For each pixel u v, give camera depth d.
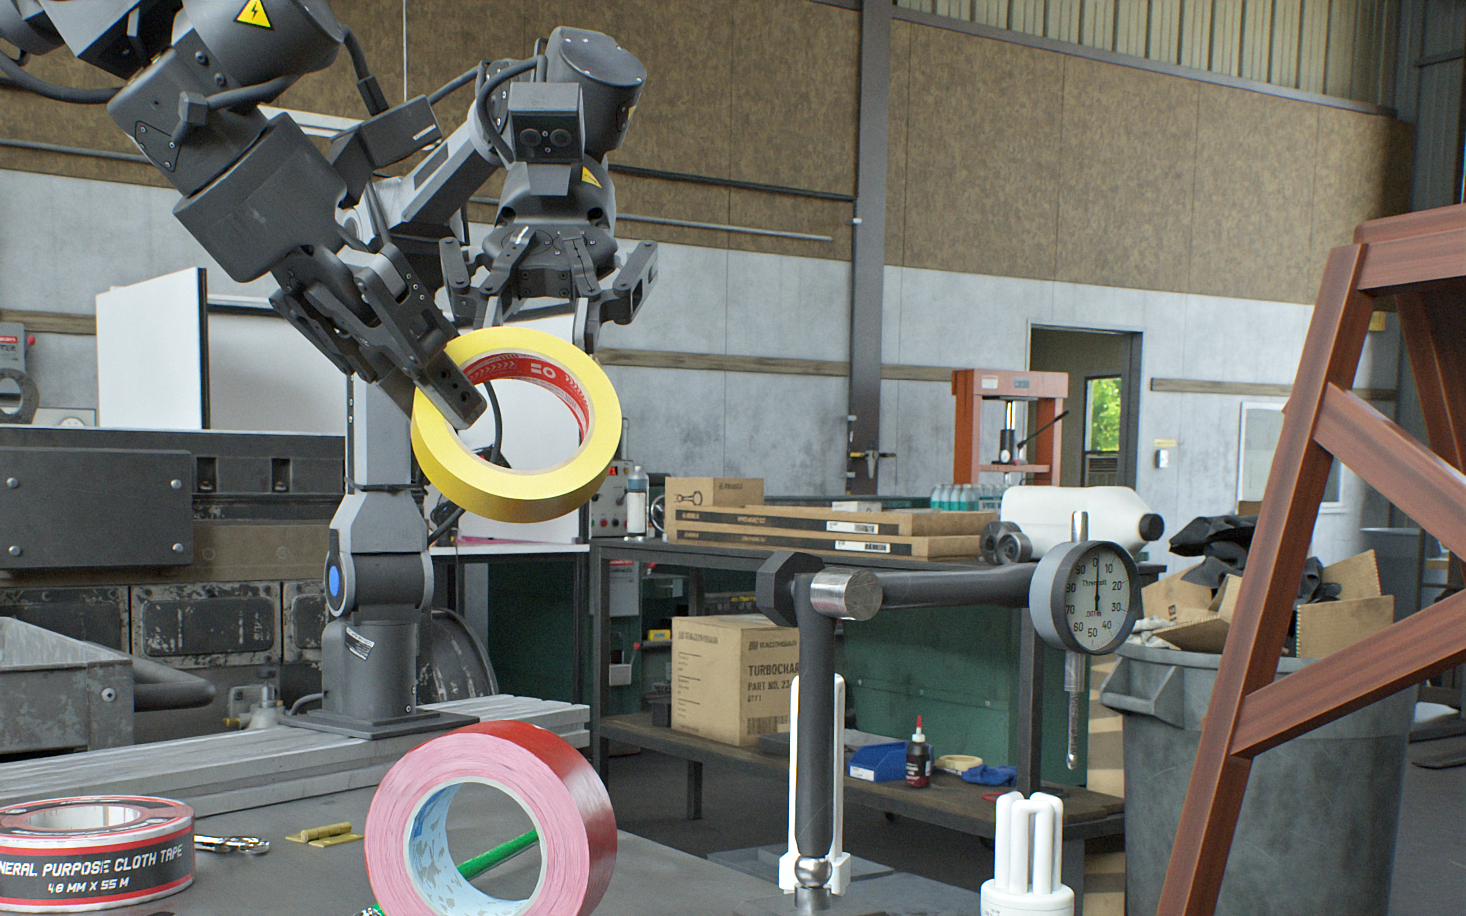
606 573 4.983
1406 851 4.924
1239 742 1.417
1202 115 10.238
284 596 3.203
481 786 1.354
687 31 8.073
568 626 6.324
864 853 4.805
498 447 1.440
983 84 9.199
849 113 8.685
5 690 1.349
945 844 4.935
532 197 0.987
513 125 0.945
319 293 0.798
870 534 3.942
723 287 8.340
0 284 6.414
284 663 3.219
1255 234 10.625
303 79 7.009
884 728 5.173
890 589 0.748
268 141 0.761
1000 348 9.471
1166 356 10.275
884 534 3.900
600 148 1.026
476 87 1.102
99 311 5.639
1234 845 2.984
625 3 7.863
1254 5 10.744
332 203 0.781
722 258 8.321
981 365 9.399
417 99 0.814
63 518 2.902
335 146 0.821
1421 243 1.357
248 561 3.162
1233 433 10.702
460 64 7.409
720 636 4.539
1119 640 0.790
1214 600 3.029
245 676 3.176
